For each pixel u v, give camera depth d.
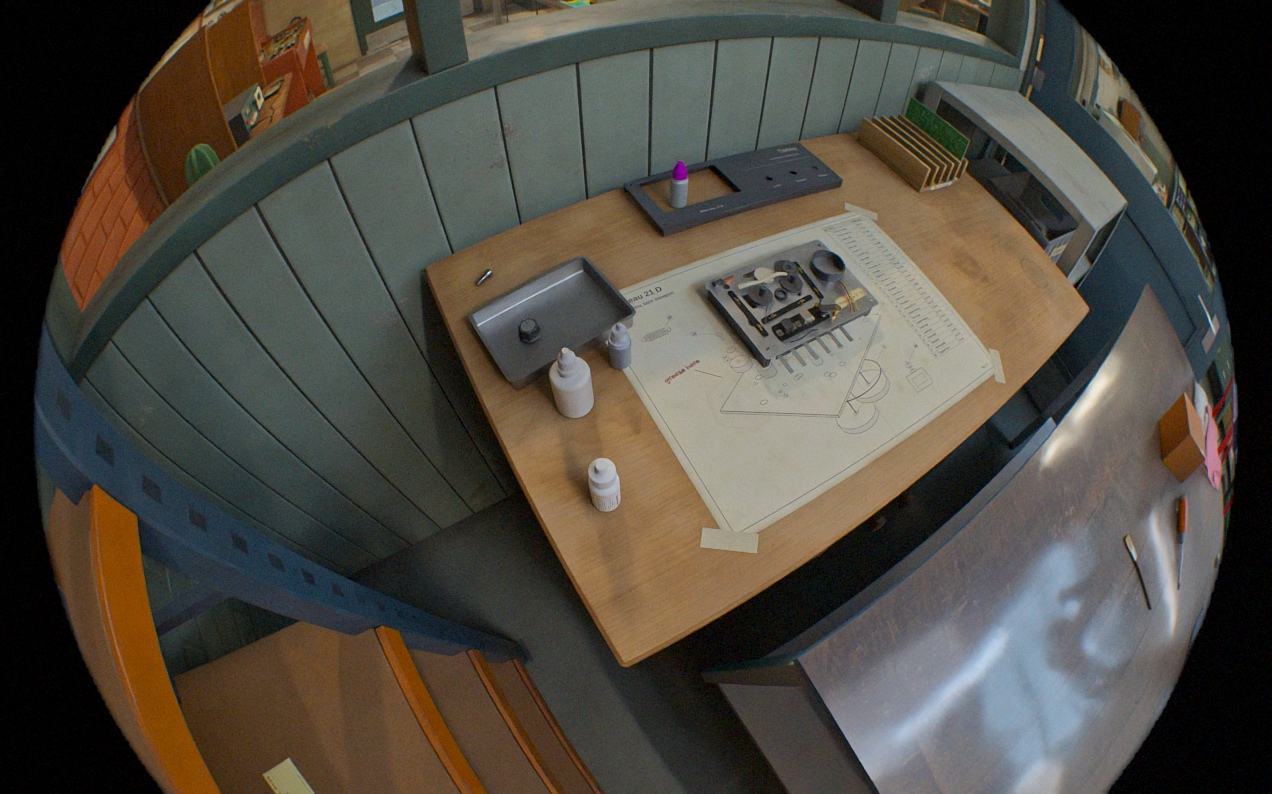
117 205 0.512
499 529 1.330
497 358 0.525
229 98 1.166
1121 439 0.483
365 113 0.409
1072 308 0.613
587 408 0.513
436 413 0.924
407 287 0.660
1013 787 0.299
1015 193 0.949
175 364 0.477
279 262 0.498
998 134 0.649
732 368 0.545
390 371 0.772
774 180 0.668
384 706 0.428
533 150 0.585
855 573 1.270
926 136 0.709
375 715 0.422
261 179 0.388
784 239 0.632
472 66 0.432
